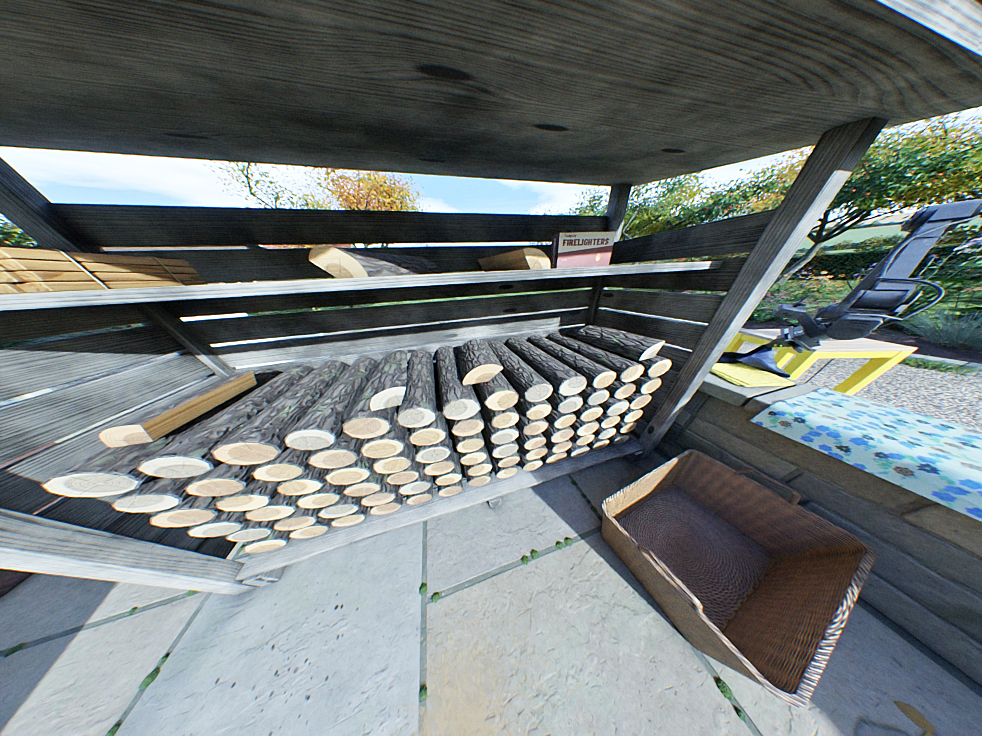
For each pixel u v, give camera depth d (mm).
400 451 513
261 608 551
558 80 230
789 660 342
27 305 237
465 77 225
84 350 428
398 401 452
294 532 585
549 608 526
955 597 404
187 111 283
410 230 612
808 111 290
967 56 202
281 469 438
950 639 418
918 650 443
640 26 172
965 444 406
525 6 156
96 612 560
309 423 417
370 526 647
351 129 333
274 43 185
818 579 449
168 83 232
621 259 763
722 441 709
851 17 165
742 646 412
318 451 444
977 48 196
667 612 490
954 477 357
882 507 456
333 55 198
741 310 490
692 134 354
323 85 236
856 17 165
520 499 786
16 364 357
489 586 569
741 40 184
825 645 337
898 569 455
